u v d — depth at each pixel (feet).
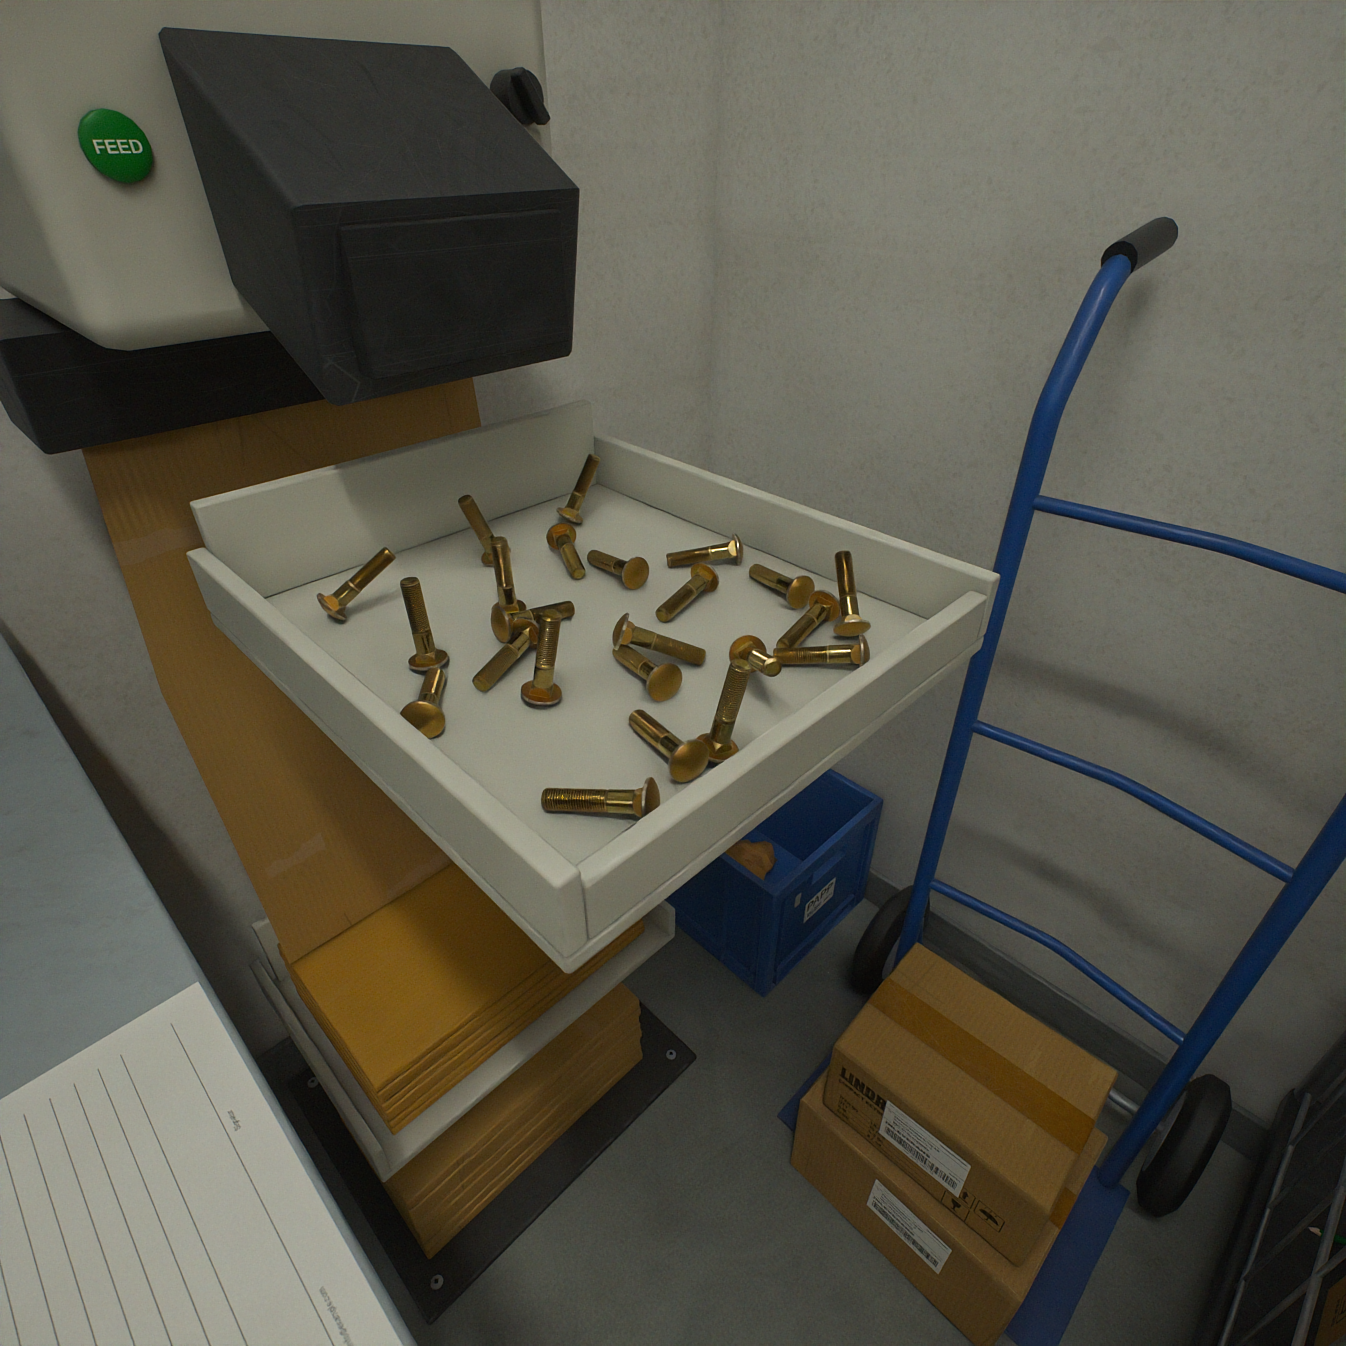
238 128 1.315
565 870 0.960
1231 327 2.599
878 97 3.080
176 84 1.383
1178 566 2.995
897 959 4.063
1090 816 3.692
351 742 1.337
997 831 4.114
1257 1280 2.878
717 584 1.777
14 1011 1.207
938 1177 3.020
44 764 1.660
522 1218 3.558
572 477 2.263
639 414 3.984
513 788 1.281
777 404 4.003
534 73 1.838
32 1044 1.164
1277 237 2.437
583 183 3.258
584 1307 3.331
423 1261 3.430
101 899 1.375
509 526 2.101
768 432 4.116
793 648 1.548
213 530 1.647
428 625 1.518
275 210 1.315
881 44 2.999
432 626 1.688
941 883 3.676
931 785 4.306
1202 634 3.032
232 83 1.364
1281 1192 2.932
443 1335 3.259
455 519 2.045
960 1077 3.033
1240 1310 2.807
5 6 1.242
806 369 3.799
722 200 3.754
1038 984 4.293
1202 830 2.697
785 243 3.610
